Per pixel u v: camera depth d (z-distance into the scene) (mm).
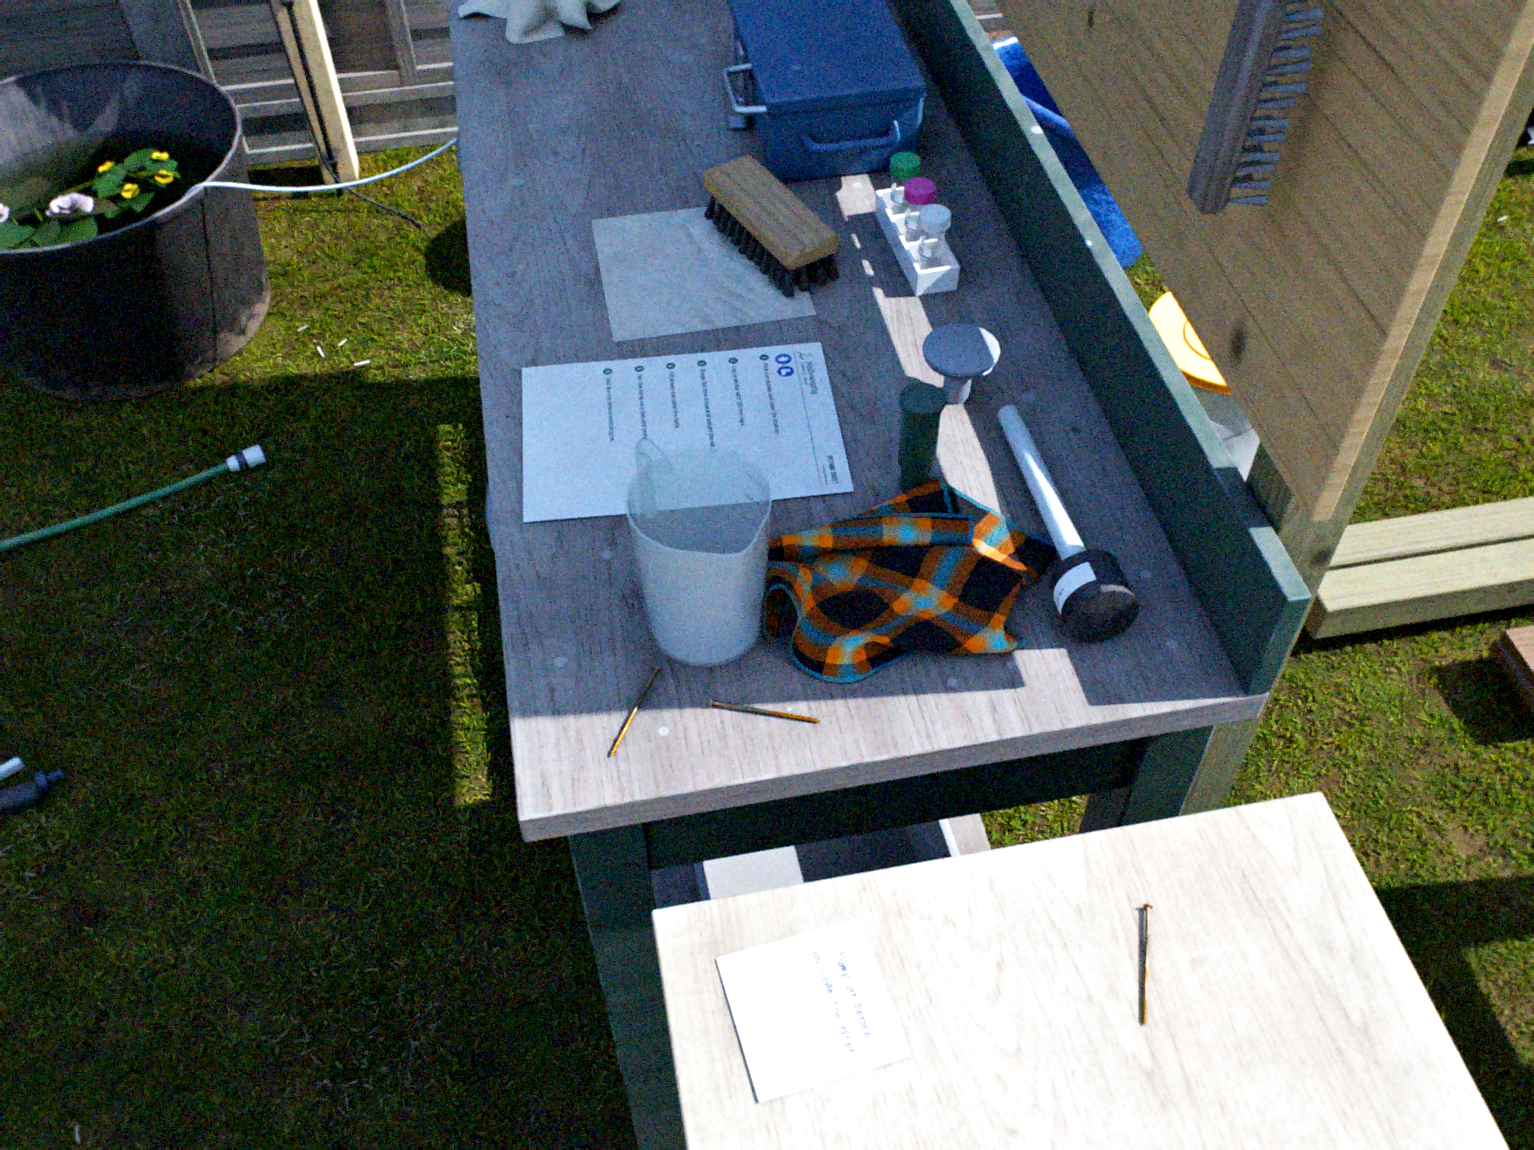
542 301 1460
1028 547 1224
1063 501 1265
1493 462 2522
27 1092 1814
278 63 3046
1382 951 980
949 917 1001
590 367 1390
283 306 2859
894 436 1323
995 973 973
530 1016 1873
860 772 1098
